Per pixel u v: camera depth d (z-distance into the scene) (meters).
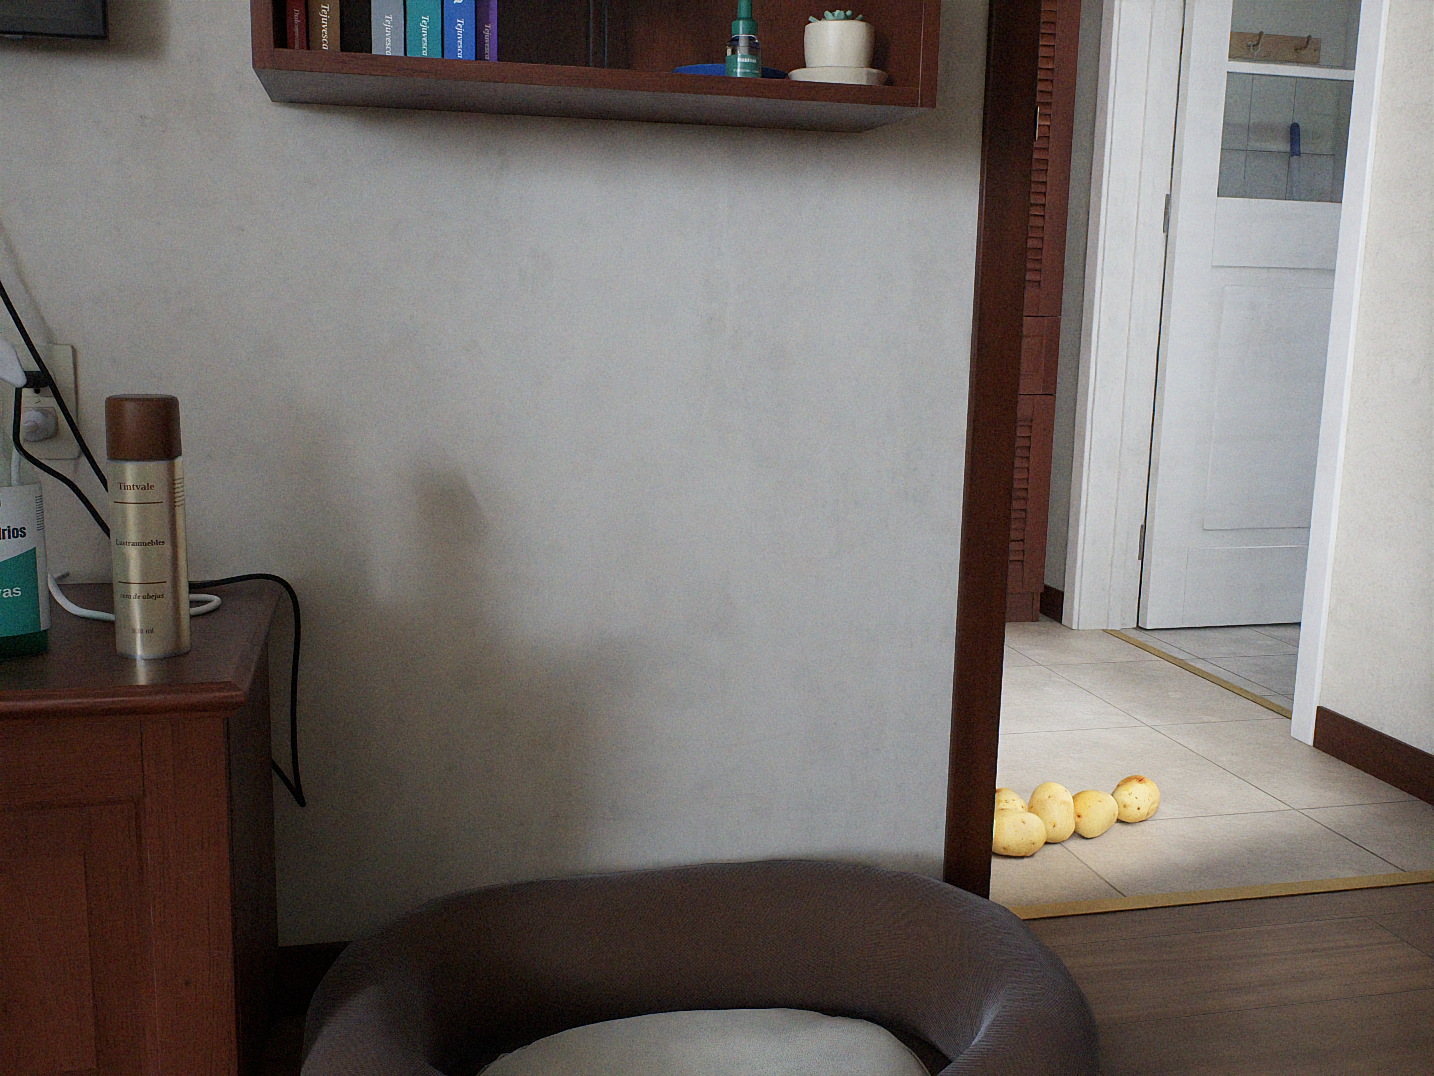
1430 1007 1.618
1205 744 2.574
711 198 1.504
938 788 1.694
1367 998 1.636
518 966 1.432
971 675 1.663
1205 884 1.949
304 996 1.538
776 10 1.478
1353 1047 1.526
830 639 1.627
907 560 1.632
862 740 1.659
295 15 1.221
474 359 1.474
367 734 1.516
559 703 1.562
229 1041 1.114
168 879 1.080
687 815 1.622
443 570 1.505
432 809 1.548
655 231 1.496
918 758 1.681
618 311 1.501
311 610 1.479
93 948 1.078
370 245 1.429
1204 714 2.764
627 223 1.487
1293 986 1.661
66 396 1.380
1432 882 1.973
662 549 1.559
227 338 1.412
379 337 1.447
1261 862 2.031
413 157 1.424
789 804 1.651
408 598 1.501
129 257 1.377
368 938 1.361
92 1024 1.087
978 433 1.611
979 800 1.695
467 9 1.243
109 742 1.052
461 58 1.249
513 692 1.547
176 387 1.408
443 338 1.463
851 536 1.610
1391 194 2.362
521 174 1.453
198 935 1.094
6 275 1.354
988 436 1.615
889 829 1.688
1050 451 3.441
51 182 1.349
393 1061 1.142
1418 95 2.296
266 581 1.422
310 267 1.419
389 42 1.250
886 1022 1.521
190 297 1.397
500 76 1.222
